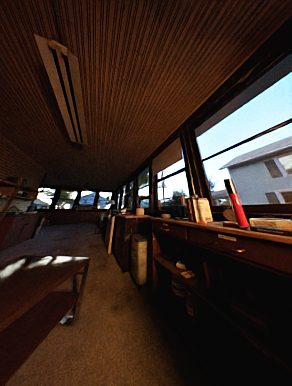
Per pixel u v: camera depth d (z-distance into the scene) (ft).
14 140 6.338
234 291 1.720
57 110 4.412
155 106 4.234
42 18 2.294
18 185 6.901
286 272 1.002
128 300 2.701
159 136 5.963
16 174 7.503
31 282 1.783
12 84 3.496
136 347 1.780
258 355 1.444
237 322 1.247
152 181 6.798
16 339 1.560
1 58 2.893
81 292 2.364
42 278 1.887
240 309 1.325
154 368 1.545
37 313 1.951
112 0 2.086
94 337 1.918
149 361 1.616
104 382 1.419
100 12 2.214
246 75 2.841
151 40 2.580
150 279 3.248
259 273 1.927
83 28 2.410
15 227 6.414
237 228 1.486
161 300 2.446
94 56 2.851
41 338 1.573
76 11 2.203
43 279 1.860
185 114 4.581
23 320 1.827
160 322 2.176
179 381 1.429
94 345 1.805
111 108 4.317
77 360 1.625
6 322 1.186
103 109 4.361
